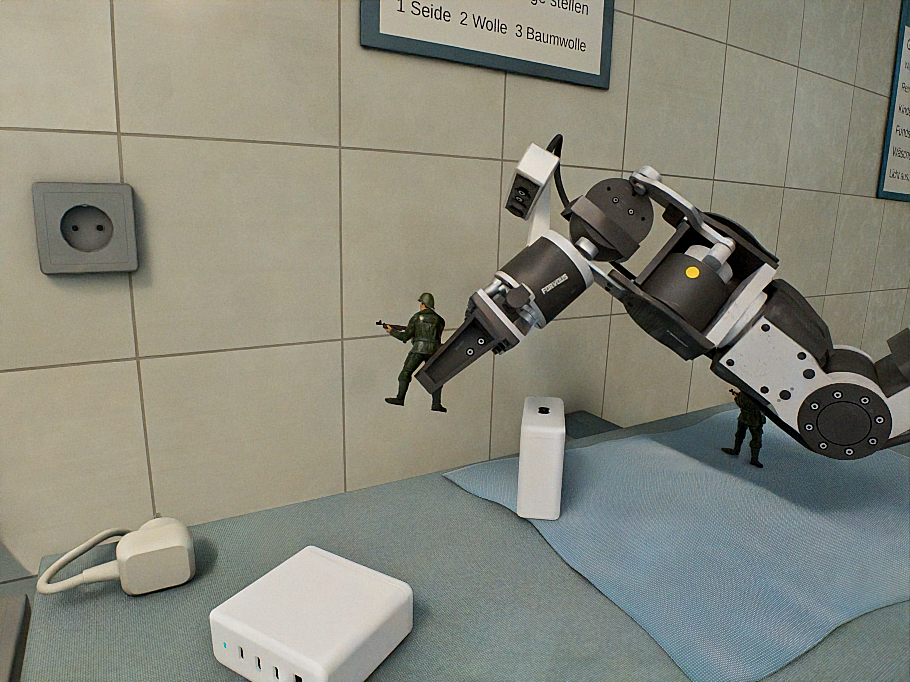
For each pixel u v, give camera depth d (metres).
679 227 0.439
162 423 0.550
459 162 0.655
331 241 0.599
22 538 0.506
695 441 0.626
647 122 0.789
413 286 0.658
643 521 0.463
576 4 0.683
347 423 0.651
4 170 0.446
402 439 0.693
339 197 0.593
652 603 0.362
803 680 0.300
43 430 0.498
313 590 0.317
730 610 0.356
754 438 0.563
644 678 0.303
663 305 0.415
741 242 0.418
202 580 0.373
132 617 0.334
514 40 0.651
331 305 0.613
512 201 0.468
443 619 0.346
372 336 0.645
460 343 0.419
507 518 0.465
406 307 0.659
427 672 0.304
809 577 0.390
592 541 0.432
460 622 0.344
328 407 0.636
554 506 0.452
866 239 1.174
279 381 0.601
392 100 0.600
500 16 0.635
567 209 0.454
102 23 0.459
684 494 0.509
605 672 0.307
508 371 0.754
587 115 0.734
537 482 0.450
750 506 0.489
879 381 0.387
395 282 0.646
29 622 0.356
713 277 0.412
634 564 0.404
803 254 1.058
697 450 0.603
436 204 0.651
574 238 0.470
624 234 0.432
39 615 0.330
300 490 0.639
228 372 0.573
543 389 0.791
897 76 1.104
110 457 0.532
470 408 0.735
